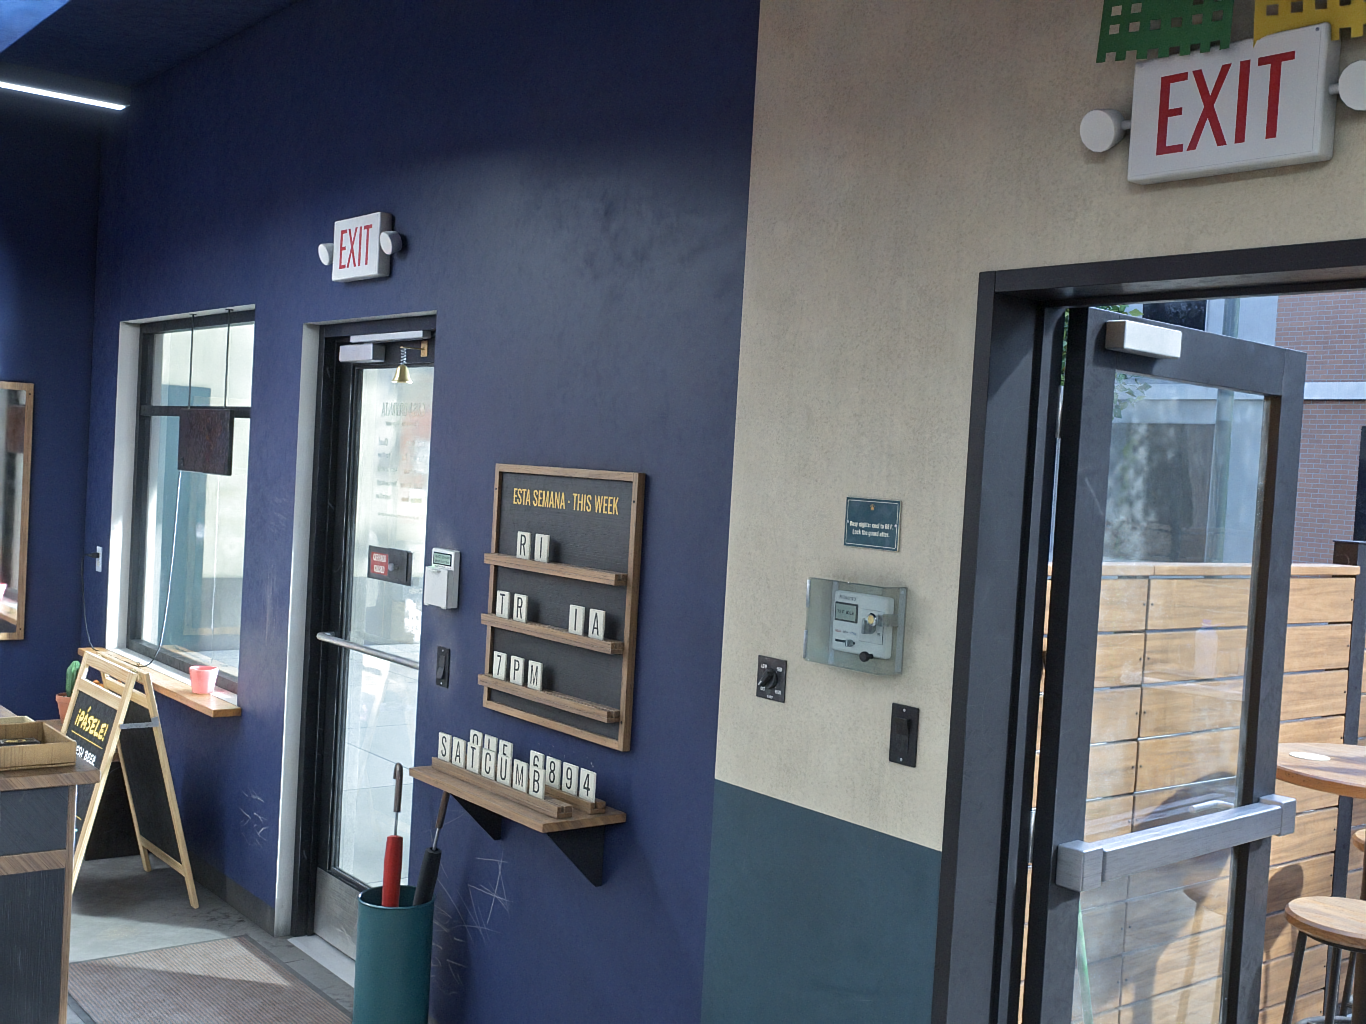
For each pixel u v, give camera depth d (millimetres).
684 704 3340
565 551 3713
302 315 5057
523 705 3854
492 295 4053
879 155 2892
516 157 3969
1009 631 2738
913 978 2773
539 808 3466
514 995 3883
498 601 3905
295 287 5109
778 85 3133
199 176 5878
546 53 3862
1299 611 4382
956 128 2736
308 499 5105
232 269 5577
